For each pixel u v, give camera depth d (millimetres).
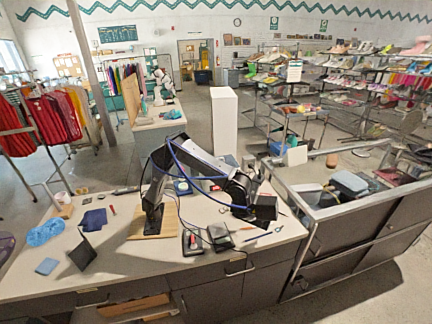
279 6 7527
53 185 2637
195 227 772
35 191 2522
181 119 2195
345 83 3308
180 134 573
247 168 1094
